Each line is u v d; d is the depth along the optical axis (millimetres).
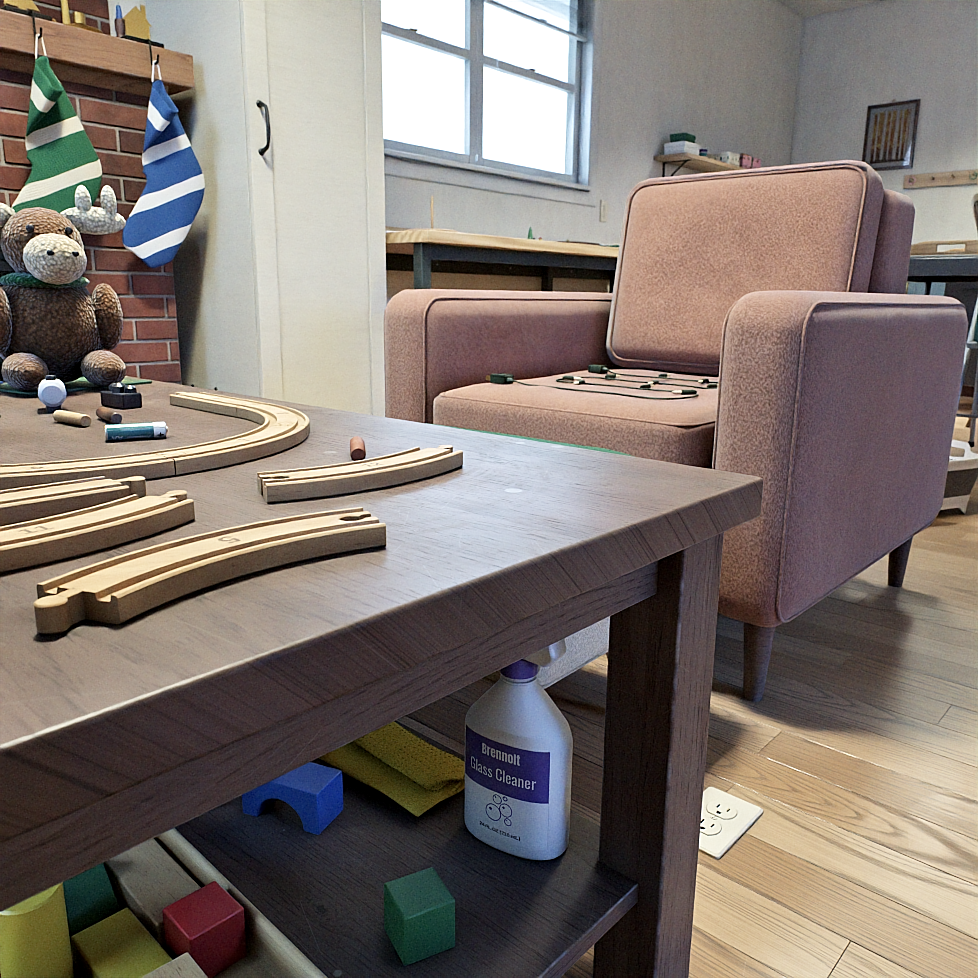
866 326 1156
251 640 305
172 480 564
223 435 746
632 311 1804
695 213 1694
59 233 1025
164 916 546
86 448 676
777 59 5762
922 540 2070
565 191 4256
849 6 5715
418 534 443
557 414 1291
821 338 1047
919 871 865
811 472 1094
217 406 877
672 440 1161
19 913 489
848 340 1109
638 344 1800
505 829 665
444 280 3728
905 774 1042
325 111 2496
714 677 1304
